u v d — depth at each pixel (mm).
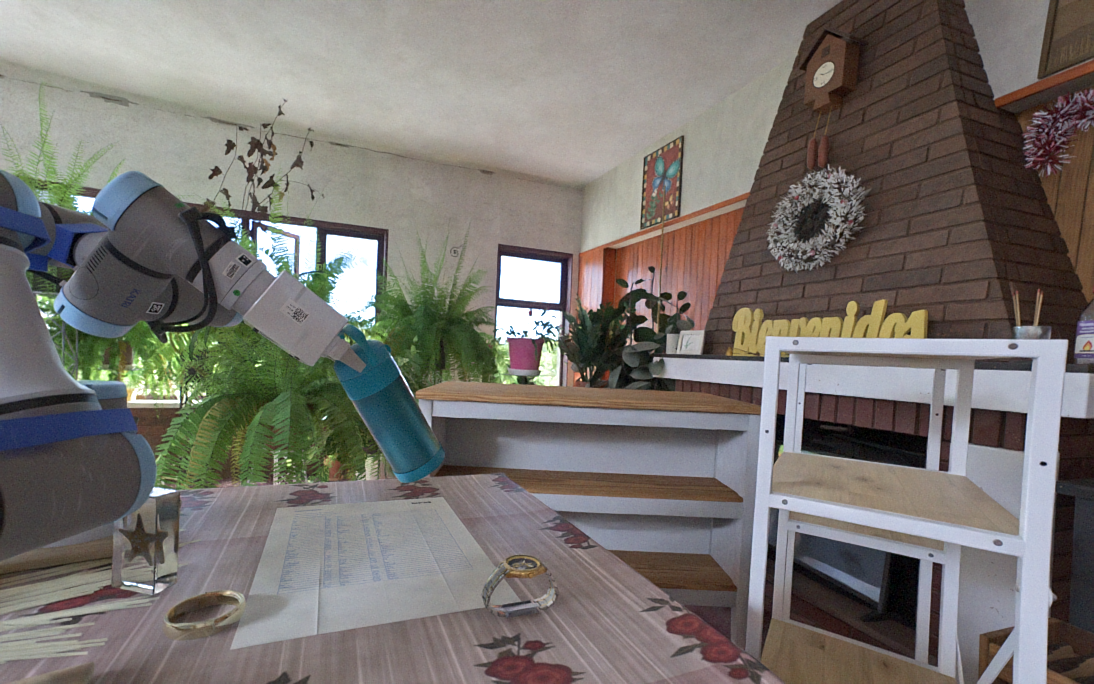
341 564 634
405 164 4060
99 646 452
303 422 1673
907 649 1559
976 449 1405
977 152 1656
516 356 2846
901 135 1825
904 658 958
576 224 4698
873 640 1653
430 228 4169
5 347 372
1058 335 1533
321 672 424
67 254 591
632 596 581
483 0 2263
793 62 2563
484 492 995
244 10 2428
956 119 1677
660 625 521
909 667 931
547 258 4713
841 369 1721
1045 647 560
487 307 3228
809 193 2085
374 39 2586
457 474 1853
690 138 3290
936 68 1763
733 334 2423
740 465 1731
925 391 1479
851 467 922
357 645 464
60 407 376
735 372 2178
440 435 1913
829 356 1013
